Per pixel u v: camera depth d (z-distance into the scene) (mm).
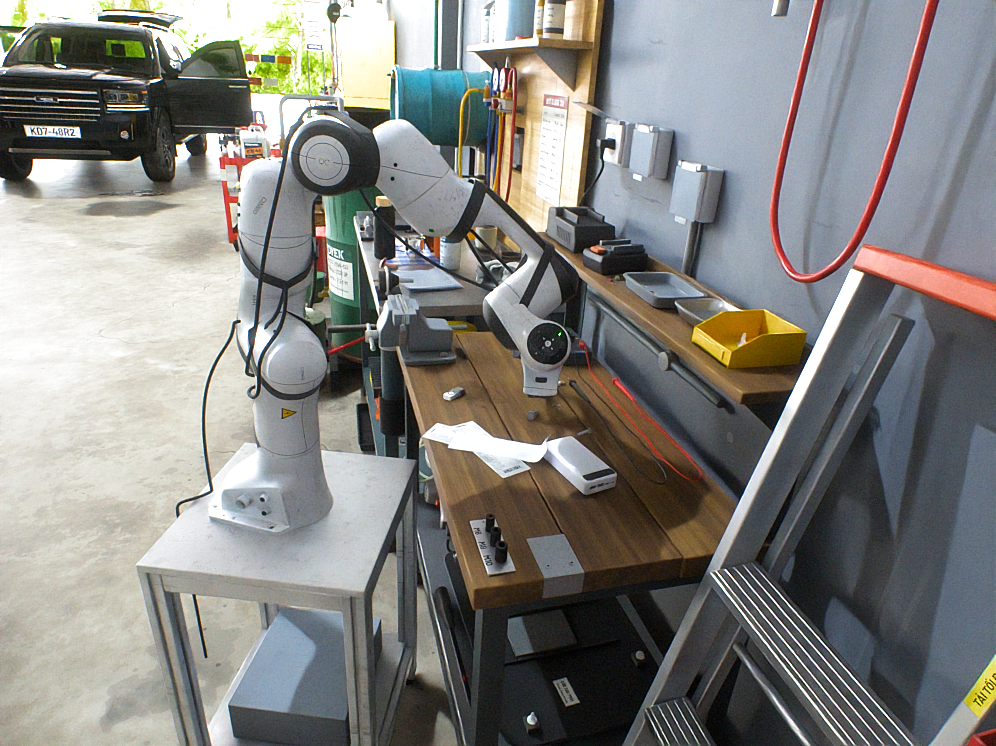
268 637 1450
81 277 4470
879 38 824
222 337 3642
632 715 1210
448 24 3066
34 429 2651
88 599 1844
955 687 775
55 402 2864
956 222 739
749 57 1072
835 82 898
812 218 957
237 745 1321
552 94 1865
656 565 940
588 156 1736
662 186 1371
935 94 754
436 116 2390
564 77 1684
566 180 1800
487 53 2208
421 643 1770
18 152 6948
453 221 1010
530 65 2037
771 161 1036
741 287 1131
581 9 1629
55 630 1739
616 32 1533
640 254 1331
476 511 1019
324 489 1207
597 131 1671
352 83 5466
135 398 2939
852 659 932
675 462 1185
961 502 754
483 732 1029
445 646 1381
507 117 2316
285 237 975
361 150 907
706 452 1269
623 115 1524
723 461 1215
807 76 949
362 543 1143
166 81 8161
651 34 1376
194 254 5151
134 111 7108
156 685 1604
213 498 1236
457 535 965
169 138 8160
